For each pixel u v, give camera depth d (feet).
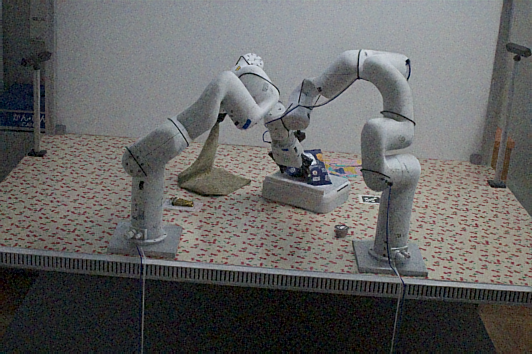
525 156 13.578
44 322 10.241
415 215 9.277
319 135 11.336
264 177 10.232
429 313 11.001
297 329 10.430
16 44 13.272
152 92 11.308
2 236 8.129
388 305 11.166
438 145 11.269
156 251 7.878
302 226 8.803
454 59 10.908
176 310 10.733
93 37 11.135
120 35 11.103
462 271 7.930
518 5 12.848
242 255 8.028
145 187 7.878
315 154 9.491
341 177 9.675
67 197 9.228
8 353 9.514
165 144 7.442
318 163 9.404
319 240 8.472
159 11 10.974
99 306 10.716
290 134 8.835
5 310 12.000
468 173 10.808
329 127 11.294
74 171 10.059
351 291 7.725
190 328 10.313
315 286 7.725
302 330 10.412
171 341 9.991
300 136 9.152
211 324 9.616
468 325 10.732
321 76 8.247
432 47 10.881
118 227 8.369
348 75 8.043
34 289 11.052
